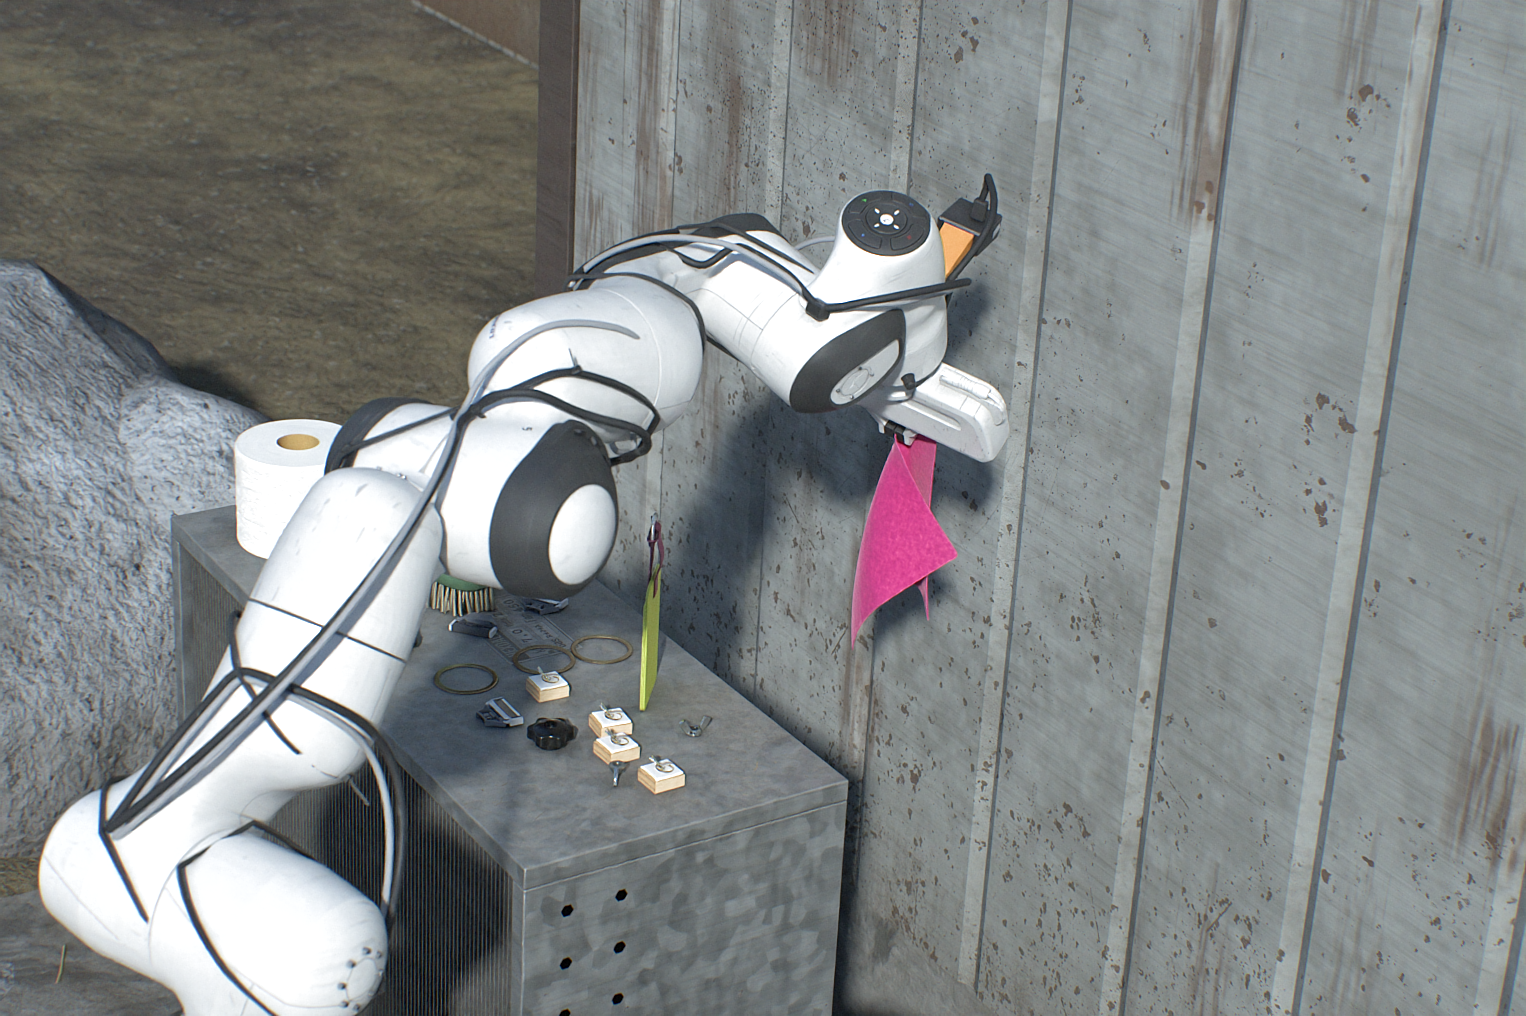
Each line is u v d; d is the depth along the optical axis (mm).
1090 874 2810
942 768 3004
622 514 3521
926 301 2217
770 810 2355
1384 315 2326
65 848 1819
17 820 3604
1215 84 2450
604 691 2514
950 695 2966
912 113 2851
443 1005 2456
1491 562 2267
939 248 2197
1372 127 2293
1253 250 2442
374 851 2525
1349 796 2461
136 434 3892
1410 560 2345
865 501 3039
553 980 2294
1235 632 2553
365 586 1768
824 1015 2481
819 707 3197
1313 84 2342
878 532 2477
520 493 1845
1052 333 2705
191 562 2814
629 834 2291
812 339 2166
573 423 1888
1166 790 2682
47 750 3618
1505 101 2167
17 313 3980
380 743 1816
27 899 3508
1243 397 2487
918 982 3129
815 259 3038
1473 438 2259
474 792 2339
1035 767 2858
